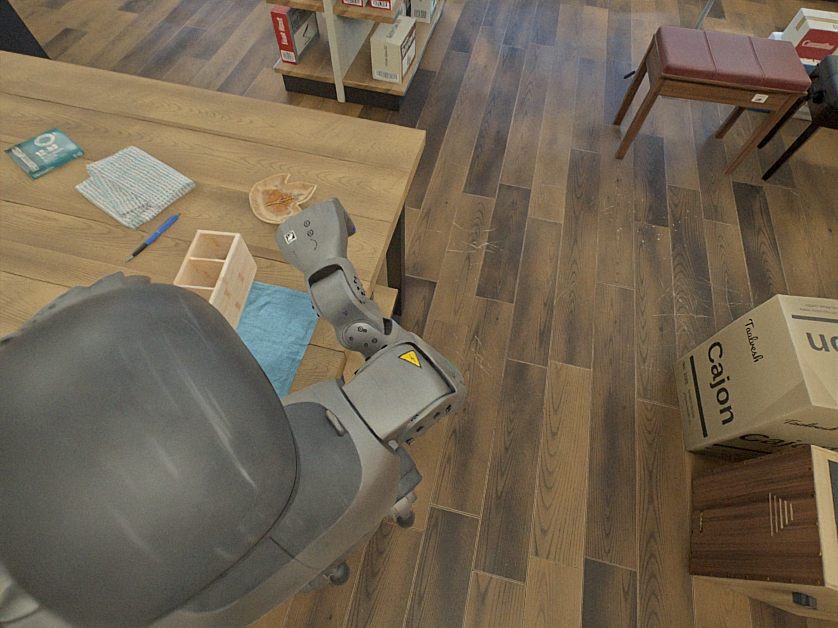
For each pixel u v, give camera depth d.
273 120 1.018
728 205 2.042
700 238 1.931
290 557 0.296
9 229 0.828
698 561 1.240
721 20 2.921
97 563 0.137
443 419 1.476
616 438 1.465
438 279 1.768
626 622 1.205
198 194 0.892
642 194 2.058
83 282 0.775
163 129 0.988
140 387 0.153
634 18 2.891
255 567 0.281
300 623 1.178
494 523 1.320
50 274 0.781
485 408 1.501
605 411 1.511
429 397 0.366
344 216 0.594
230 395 0.170
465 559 1.269
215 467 0.153
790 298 1.160
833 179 2.160
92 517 0.136
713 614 1.222
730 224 1.981
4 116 0.989
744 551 1.084
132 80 1.074
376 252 0.833
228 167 0.934
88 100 1.029
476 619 1.197
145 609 0.150
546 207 1.993
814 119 1.842
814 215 2.029
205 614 0.279
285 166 0.942
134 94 1.047
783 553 0.971
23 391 0.150
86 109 1.015
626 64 2.611
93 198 0.867
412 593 1.222
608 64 2.604
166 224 0.837
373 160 0.962
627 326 1.688
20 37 2.224
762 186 2.116
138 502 0.140
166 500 0.143
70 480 0.137
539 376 1.569
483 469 1.398
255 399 0.179
